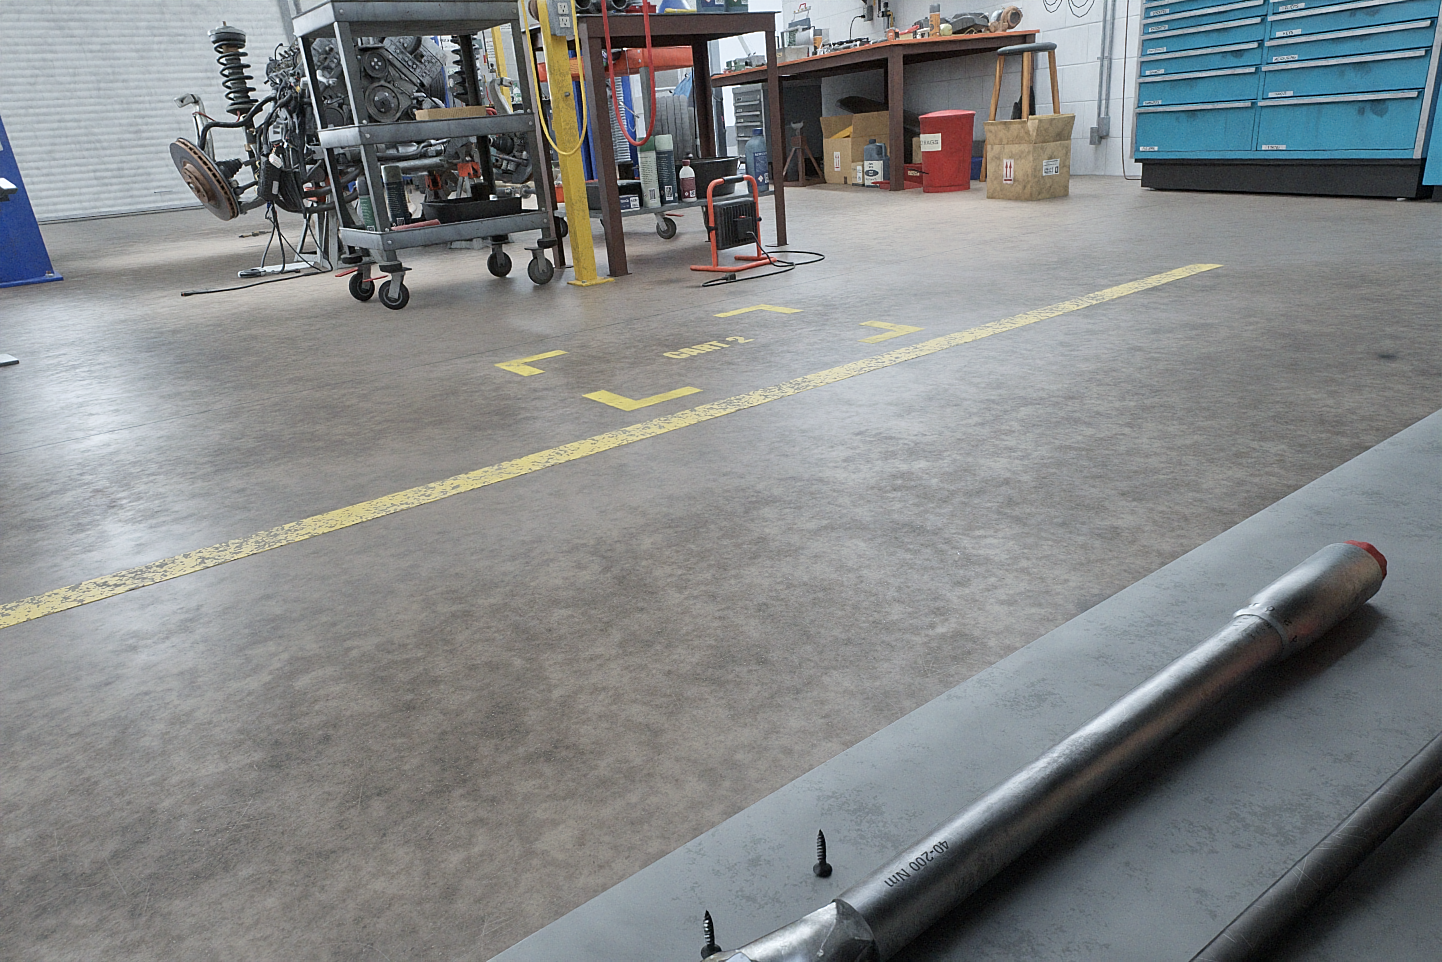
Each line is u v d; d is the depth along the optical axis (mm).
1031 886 380
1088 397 1692
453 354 2481
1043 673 516
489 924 675
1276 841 392
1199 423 1518
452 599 1156
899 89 5701
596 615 1087
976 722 481
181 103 4265
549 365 2275
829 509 1318
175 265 5192
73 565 1357
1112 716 430
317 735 911
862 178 6389
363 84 4553
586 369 2206
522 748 864
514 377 2191
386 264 3102
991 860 370
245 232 7065
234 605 1192
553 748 860
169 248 6248
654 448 1629
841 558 1172
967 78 6658
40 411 2251
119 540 1433
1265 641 483
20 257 4877
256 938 683
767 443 1604
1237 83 4079
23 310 3939
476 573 1219
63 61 10669
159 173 11395
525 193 8155
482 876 719
